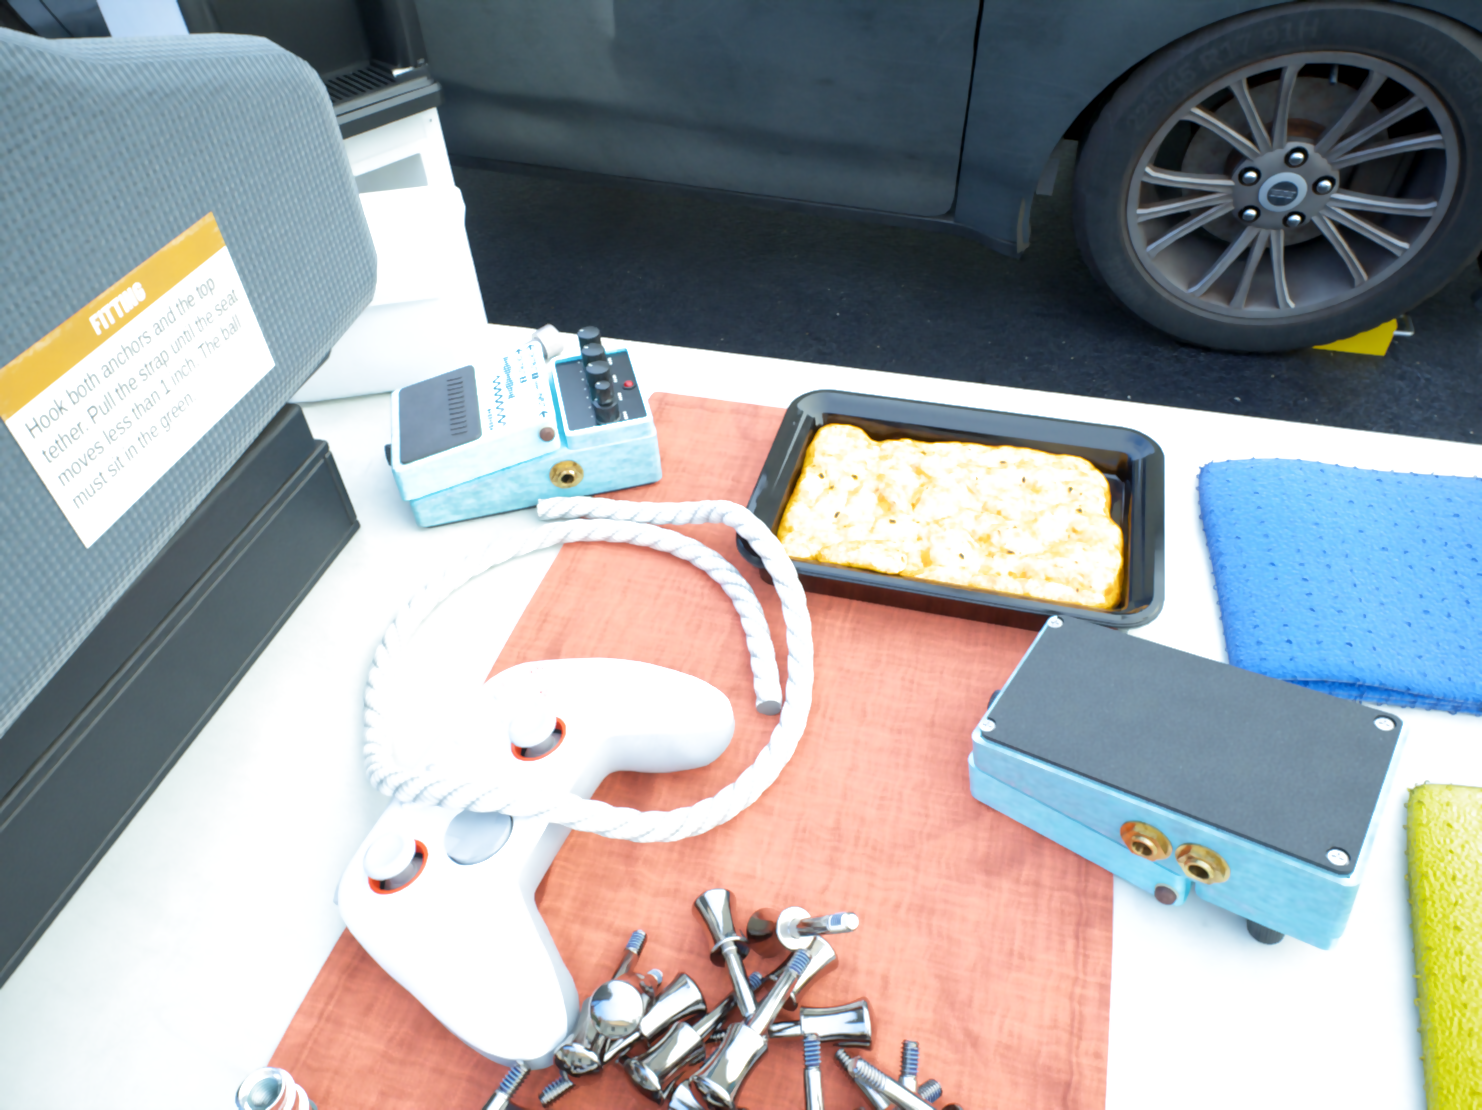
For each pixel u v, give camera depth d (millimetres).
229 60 353
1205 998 350
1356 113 1536
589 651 468
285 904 388
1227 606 463
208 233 349
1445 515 492
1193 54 1515
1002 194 1780
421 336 590
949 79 1649
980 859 388
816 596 486
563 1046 318
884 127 1748
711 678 454
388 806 386
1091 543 478
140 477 338
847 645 464
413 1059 345
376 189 1805
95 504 323
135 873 400
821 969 349
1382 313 1734
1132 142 1634
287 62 378
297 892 391
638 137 1909
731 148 1875
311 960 372
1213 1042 339
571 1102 334
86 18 2014
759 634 456
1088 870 383
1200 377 1838
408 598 498
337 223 413
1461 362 1836
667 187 1999
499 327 665
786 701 433
